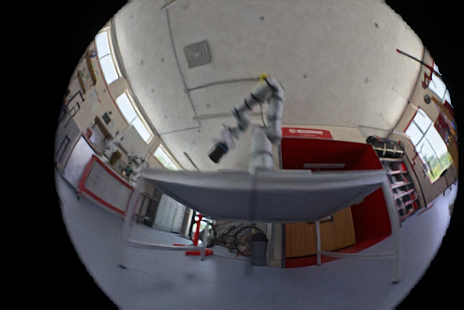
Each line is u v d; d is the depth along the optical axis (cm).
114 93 112.1
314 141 259.1
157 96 207.1
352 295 20.1
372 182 44.7
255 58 175.7
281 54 167.7
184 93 219.4
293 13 93.2
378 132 309.6
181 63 161.2
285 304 32.4
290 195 65.9
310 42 139.2
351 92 213.1
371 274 30.2
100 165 80.8
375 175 45.8
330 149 275.5
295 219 145.4
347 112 264.1
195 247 105.9
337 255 74.7
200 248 116.8
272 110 77.3
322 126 304.5
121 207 129.2
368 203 229.5
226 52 161.4
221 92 231.7
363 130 311.4
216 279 65.2
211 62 173.6
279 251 139.0
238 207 96.1
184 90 210.1
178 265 70.0
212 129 315.5
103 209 80.0
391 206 34.4
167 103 230.1
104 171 97.2
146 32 68.5
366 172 47.8
